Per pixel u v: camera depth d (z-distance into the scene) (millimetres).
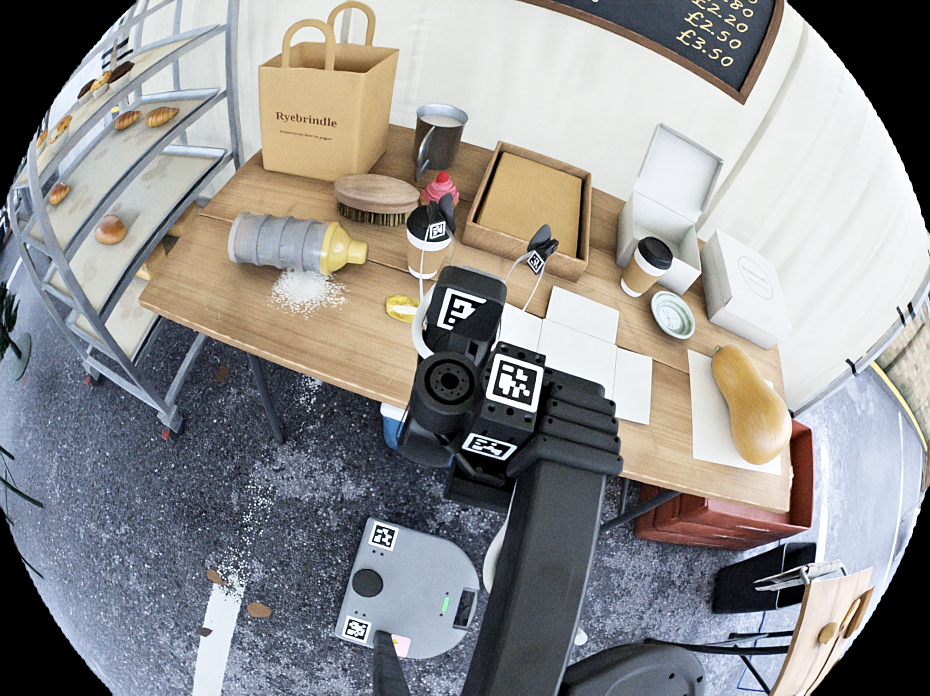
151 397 927
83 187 576
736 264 715
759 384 570
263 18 669
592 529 228
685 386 650
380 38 748
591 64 698
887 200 495
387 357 576
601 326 664
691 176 717
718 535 1103
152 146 635
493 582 242
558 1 541
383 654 572
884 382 2146
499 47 711
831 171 589
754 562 1036
